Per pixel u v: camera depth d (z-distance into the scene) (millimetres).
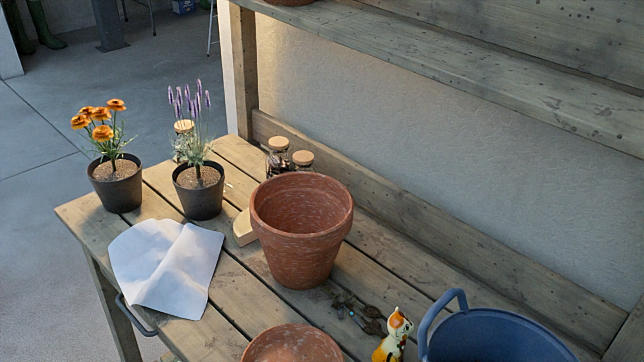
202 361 789
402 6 833
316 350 804
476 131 906
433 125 969
